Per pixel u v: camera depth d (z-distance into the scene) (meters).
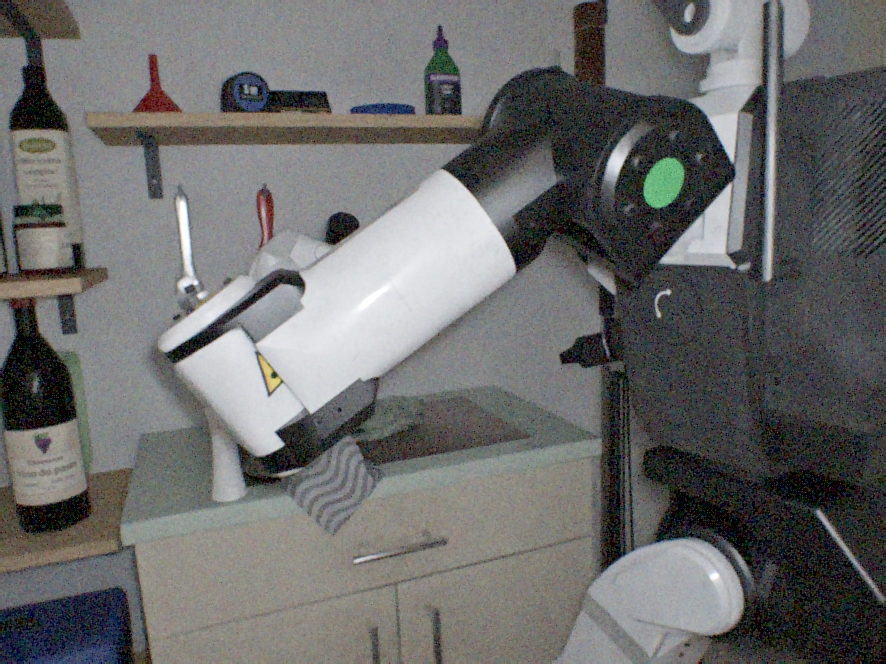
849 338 0.440
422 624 0.987
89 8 1.053
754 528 0.557
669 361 0.555
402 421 1.104
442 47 1.157
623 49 1.417
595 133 0.386
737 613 0.569
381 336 0.411
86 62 1.063
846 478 0.474
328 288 0.406
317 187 1.225
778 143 0.428
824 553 0.507
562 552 1.062
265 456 0.454
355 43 1.214
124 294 1.132
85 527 0.934
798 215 0.459
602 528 1.410
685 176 0.398
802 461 0.499
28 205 0.899
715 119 0.471
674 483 0.625
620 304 0.582
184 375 0.441
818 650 0.531
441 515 0.973
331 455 0.887
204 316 0.417
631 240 0.405
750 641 1.678
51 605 1.078
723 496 0.580
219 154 1.156
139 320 1.146
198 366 0.427
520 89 0.467
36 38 1.017
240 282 0.440
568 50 1.371
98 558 1.174
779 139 0.428
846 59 1.280
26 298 0.894
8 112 1.033
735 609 0.567
